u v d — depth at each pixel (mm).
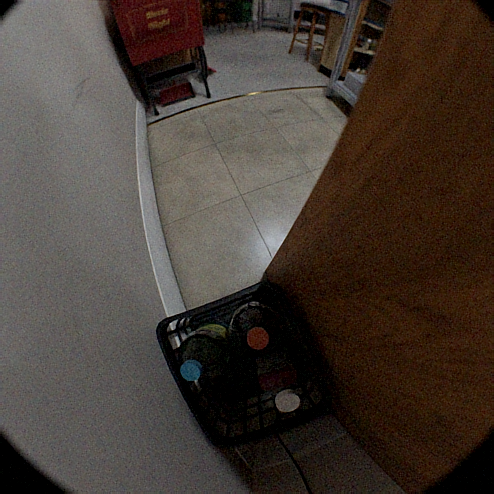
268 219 662
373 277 111
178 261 604
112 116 457
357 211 109
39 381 56
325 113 942
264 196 700
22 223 108
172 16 471
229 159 777
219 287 570
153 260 483
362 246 115
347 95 836
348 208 117
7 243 82
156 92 1106
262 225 653
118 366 174
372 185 88
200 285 573
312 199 160
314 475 150
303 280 265
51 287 130
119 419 109
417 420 56
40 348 79
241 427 365
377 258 102
